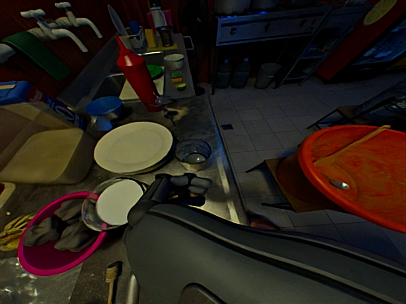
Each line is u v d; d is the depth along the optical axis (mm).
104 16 874
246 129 1506
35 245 204
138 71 315
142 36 920
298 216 960
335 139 624
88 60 663
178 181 85
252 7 1183
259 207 1015
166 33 814
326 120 1493
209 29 1515
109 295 195
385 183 580
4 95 266
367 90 1754
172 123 425
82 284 212
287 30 1237
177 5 1306
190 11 1108
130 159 310
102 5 871
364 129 539
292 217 959
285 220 951
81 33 644
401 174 542
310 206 647
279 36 1336
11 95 270
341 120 1325
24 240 183
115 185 189
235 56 1837
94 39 735
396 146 532
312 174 436
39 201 302
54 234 198
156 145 330
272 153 1291
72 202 215
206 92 2023
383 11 1251
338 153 646
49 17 493
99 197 180
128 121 448
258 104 1755
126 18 1256
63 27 505
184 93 524
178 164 332
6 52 328
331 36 1500
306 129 1438
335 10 1121
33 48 385
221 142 361
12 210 294
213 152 345
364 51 1423
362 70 1664
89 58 673
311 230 905
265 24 1180
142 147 329
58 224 207
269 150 1314
